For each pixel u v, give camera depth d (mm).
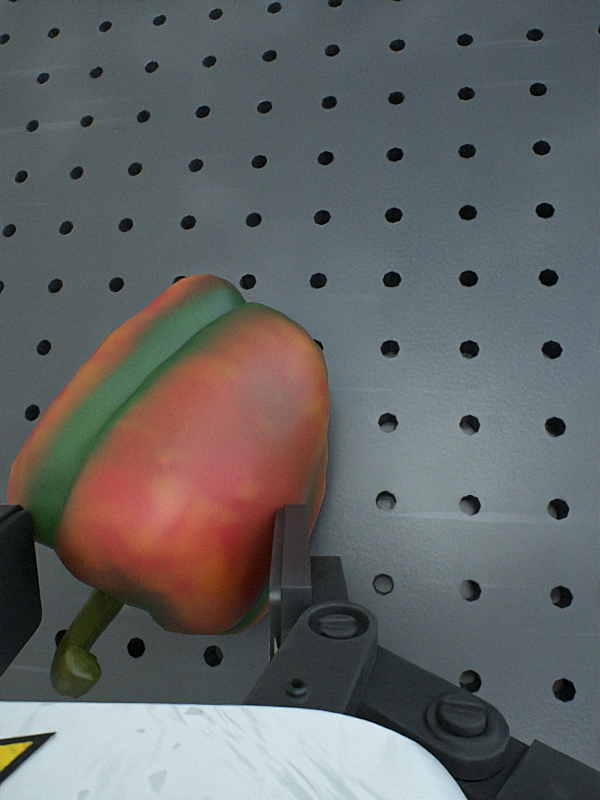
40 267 222
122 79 239
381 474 181
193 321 142
